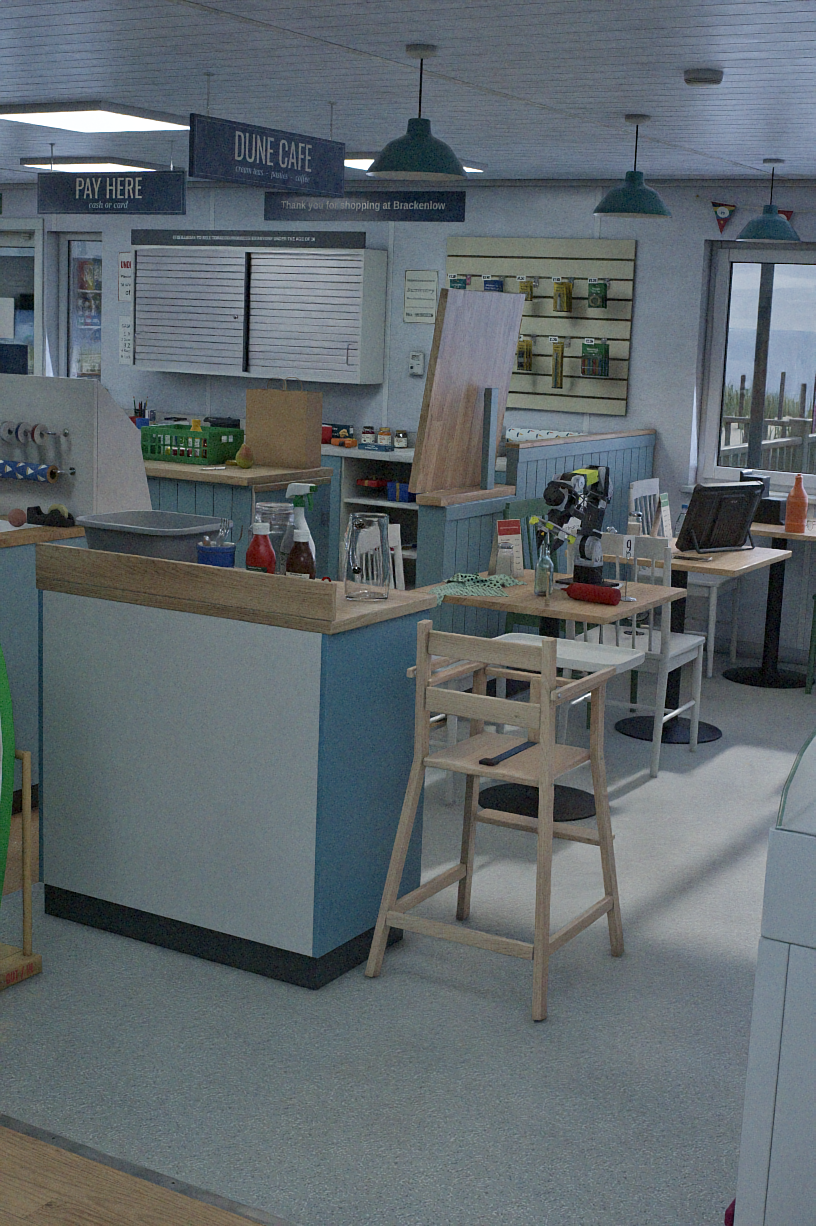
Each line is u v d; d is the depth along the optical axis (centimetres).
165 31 429.9
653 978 416.0
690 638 626.7
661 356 827.9
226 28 421.9
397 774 420.2
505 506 679.1
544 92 519.0
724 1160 325.8
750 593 821.0
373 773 409.5
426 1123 336.4
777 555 655.7
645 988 409.5
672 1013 395.2
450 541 660.3
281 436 742.6
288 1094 346.5
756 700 730.8
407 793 405.7
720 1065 368.1
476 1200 307.5
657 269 822.8
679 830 538.8
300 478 730.8
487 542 688.5
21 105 602.3
